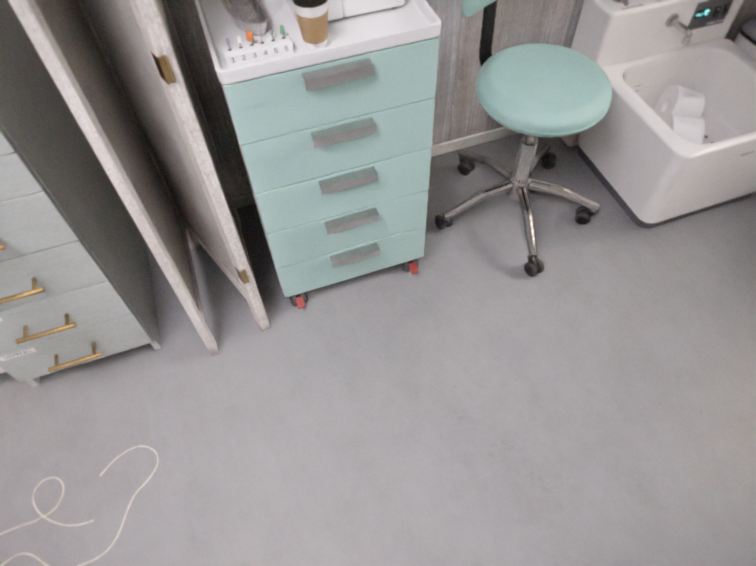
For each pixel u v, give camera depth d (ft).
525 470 4.629
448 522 4.411
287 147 3.974
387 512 4.463
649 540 4.305
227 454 4.753
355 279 5.762
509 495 4.518
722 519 4.378
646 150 5.506
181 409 4.991
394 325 5.442
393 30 3.715
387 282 5.733
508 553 4.275
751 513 4.398
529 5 5.596
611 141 5.978
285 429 4.869
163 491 4.587
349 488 4.575
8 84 3.427
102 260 4.298
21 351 4.595
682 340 5.288
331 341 5.355
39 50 2.674
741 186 5.902
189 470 4.681
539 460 4.674
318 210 4.591
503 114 4.702
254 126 3.741
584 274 5.743
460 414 4.916
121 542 4.369
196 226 5.286
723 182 5.697
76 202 4.085
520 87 4.769
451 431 4.831
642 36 5.762
